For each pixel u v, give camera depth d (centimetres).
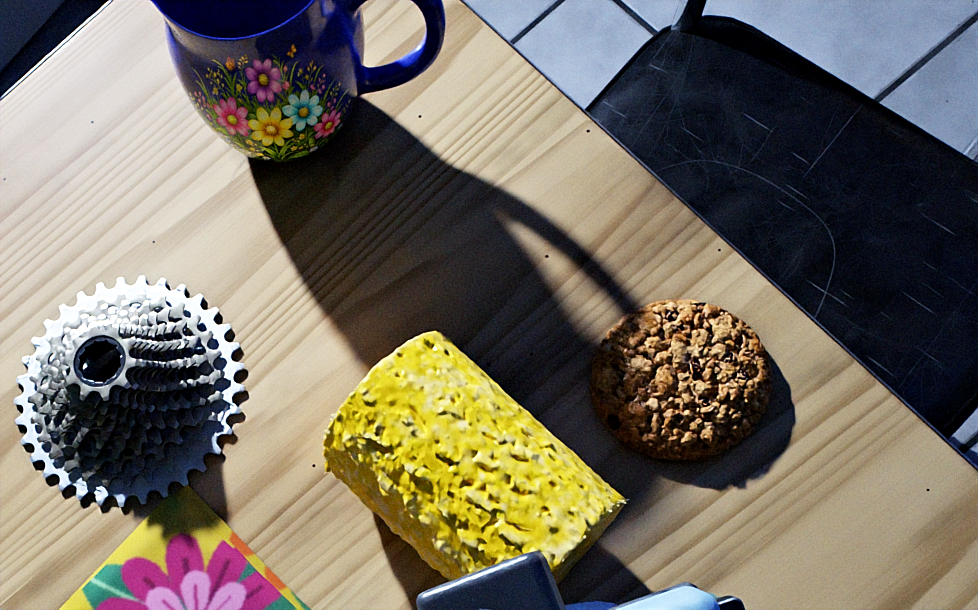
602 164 52.6
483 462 43.0
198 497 54.1
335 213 55.2
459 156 54.2
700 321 49.0
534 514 42.4
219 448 54.1
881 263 77.4
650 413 48.7
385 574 51.5
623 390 49.1
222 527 53.6
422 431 43.8
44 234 58.5
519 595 23.2
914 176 78.1
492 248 53.1
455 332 52.8
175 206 57.1
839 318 77.4
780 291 50.1
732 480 48.9
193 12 52.1
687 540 48.9
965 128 122.3
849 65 126.2
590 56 133.1
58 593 54.9
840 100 80.4
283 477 53.4
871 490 47.6
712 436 48.1
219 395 54.1
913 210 77.7
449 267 53.4
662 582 48.8
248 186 56.4
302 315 54.6
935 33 124.7
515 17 136.0
